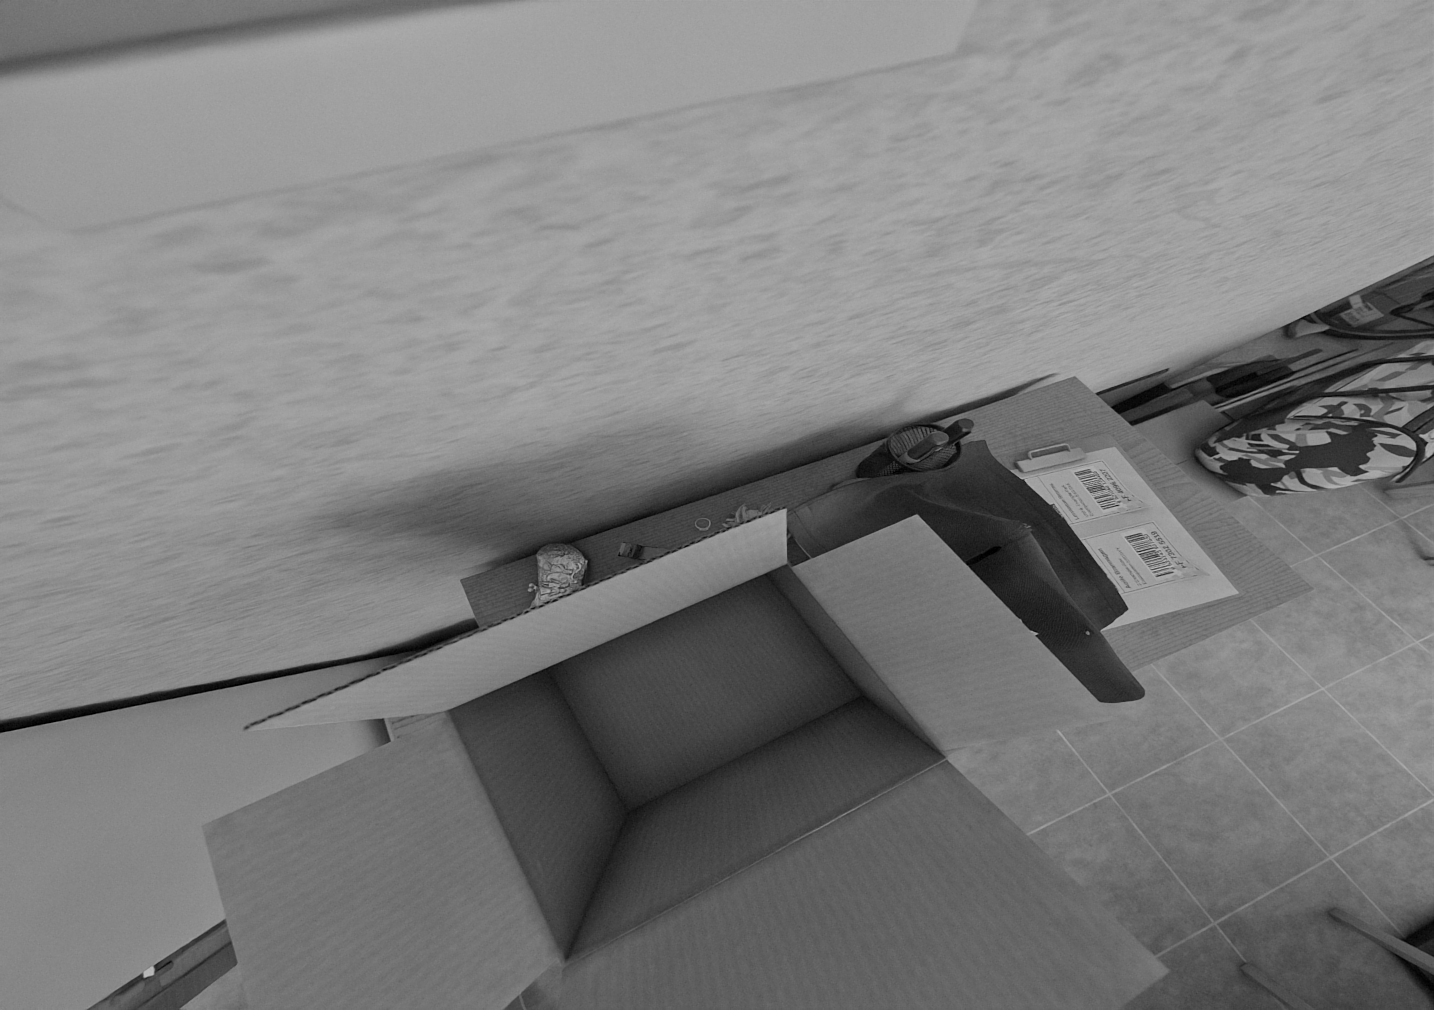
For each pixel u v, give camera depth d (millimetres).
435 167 98
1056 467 479
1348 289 708
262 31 65
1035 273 254
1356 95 195
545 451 254
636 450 302
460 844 221
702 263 154
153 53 62
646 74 85
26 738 394
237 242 98
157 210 79
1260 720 1098
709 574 233
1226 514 464
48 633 256
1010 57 120
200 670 473
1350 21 151
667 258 147
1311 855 995
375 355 143
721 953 193
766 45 87
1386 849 1001
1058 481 472
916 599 251
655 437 292
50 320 100
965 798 220
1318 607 1205
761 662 401
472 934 204
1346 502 1324
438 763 237
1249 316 630
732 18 81
